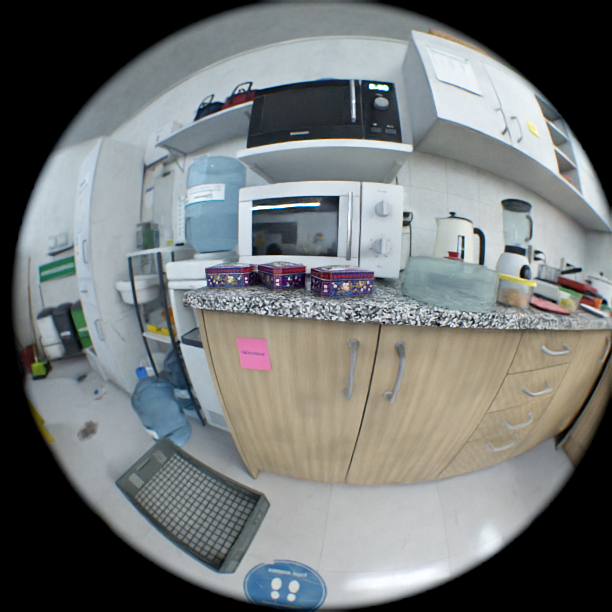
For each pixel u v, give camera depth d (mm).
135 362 1017
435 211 750
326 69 571
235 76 615
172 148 700
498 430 394
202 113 584
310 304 321
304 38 454
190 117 733
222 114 543
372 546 335
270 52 528
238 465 712
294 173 636
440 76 298
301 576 212
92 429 513
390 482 524
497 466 515
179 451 609
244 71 599
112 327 833
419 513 442
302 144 427
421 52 258
